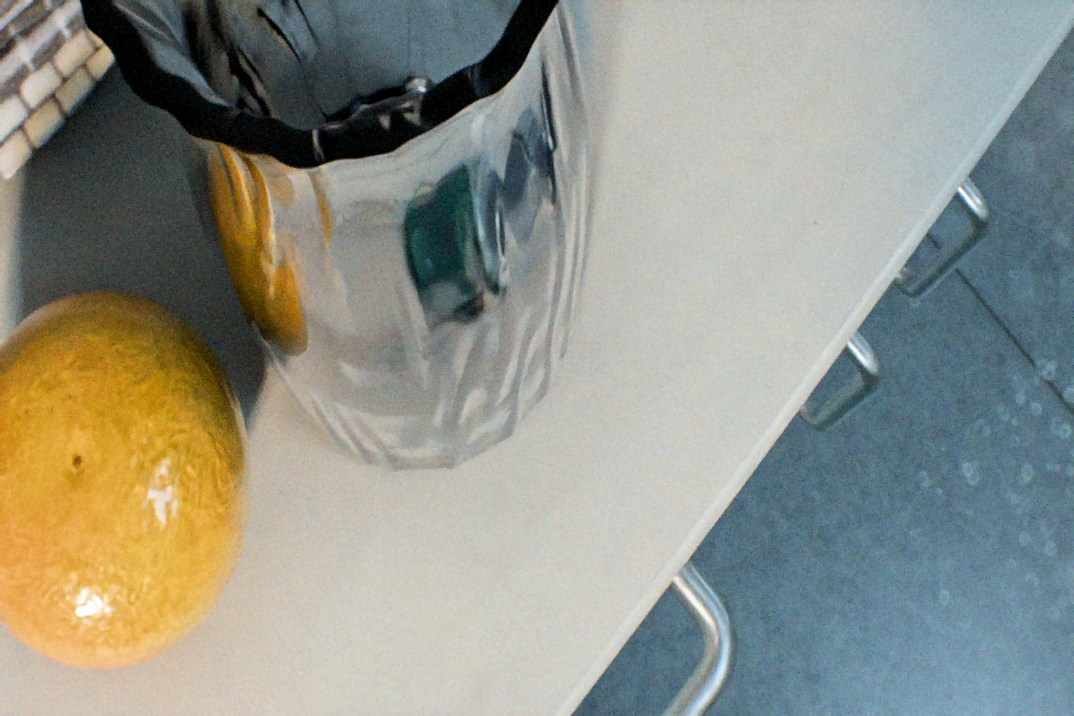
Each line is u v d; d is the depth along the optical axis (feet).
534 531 1.180
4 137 1.136
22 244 1.209
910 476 4.028
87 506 0.993
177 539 1.013
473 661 1.166
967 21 1.243
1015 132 4.166
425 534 1.179
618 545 1.180
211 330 1.200
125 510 0.997
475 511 1.182
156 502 1.004
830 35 1.240
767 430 1.194
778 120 1.229
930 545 4.002
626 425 1.193
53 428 0.999
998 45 1.241
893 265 1.215
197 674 1.162
